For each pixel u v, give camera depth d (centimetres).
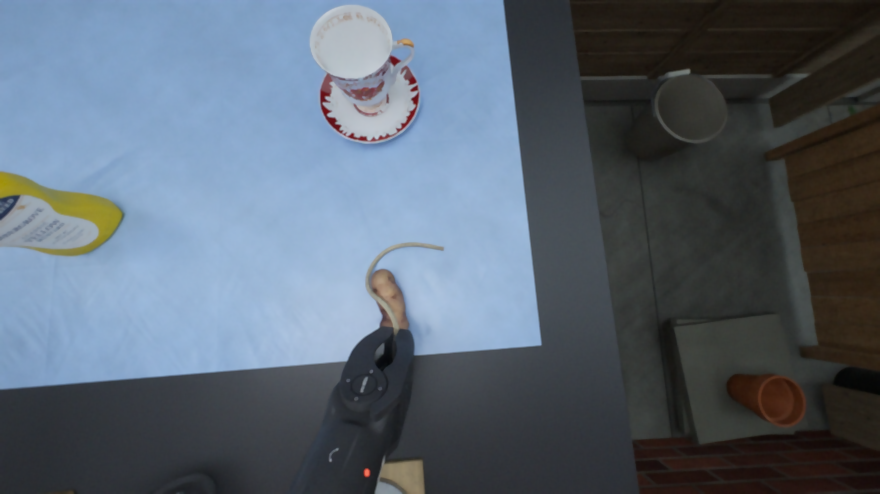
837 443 118.7
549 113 50.5
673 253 138.3
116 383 43.3
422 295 46.0
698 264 137.9
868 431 114.9
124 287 44.9
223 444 42.6
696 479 100.0
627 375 130.7
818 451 113.7
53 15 50.2
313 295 45.5
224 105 49.0
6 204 34.0
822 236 127.4
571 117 50.5
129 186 46.9
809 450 114.6
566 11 53.1
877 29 111.9
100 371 43.3
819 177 127.8
